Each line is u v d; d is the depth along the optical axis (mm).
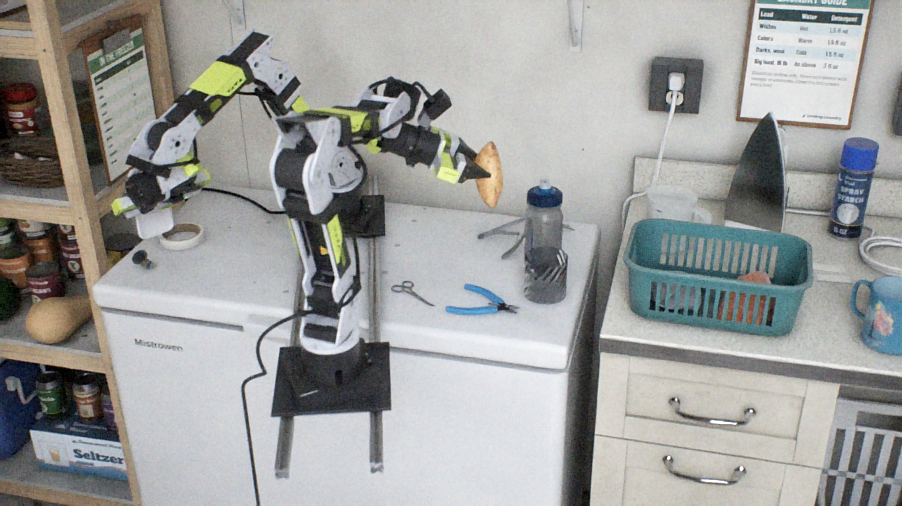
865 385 1614
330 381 1583
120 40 2094
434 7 2135
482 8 2110
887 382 1602
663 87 2038
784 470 1768
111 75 2087
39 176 2118
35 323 2216
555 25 2089
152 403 2063
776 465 1767
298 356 1658
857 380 1614
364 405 1565
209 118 1761
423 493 1995
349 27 2204
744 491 1820
